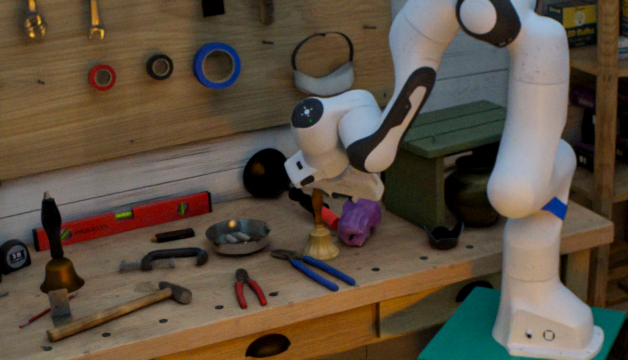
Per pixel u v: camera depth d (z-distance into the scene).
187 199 2.675
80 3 2.429
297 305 2.227
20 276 2.478
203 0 2.458
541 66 1.794
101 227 2.628
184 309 2.241
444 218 2.539
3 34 2.402
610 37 2.477
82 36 2.463
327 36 2.657
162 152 2.669
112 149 2.600
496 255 2.345
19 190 2.590
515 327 2.028
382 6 2.671
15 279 2.466
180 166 2.700
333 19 2.644
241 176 2.765
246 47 2.602
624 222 3.258
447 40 1.918
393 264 2.336
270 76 2.654
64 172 2.608
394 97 1.979
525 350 2.020
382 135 2.017
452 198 2.434
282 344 2.298
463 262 2.322
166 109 2.603
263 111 2.686
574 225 2.433
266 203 2.732
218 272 2.388
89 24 2.456
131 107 2.572
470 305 2.229
